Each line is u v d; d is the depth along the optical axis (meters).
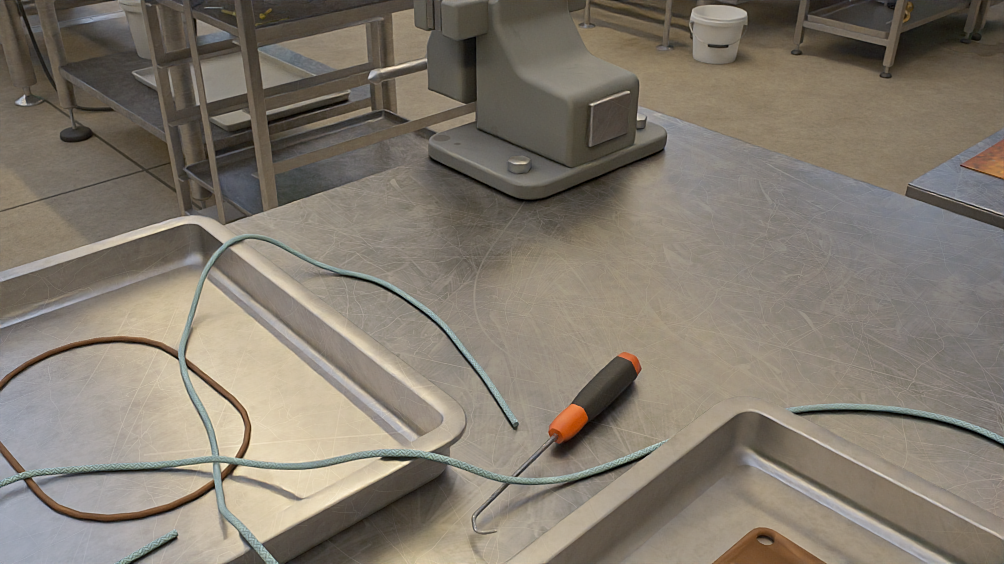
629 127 0.740
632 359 0.496
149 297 0.569
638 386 0.501
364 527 0.413
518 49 0.718
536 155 0.731
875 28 3.787
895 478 0.397
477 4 0.704
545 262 0.616
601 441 0.463
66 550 0.395
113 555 0.393
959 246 0.636
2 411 0.475
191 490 0.426
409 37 4.175
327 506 0.382
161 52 2.144
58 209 2.696
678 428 0.471
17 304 0.547
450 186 0.716
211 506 0.418
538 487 0.435
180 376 0.501
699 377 0.508
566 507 0.424
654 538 0.402
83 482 0.431
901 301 0.575
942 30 4.298
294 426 0.465
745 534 0.404
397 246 0.634
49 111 3.371
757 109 3.412
